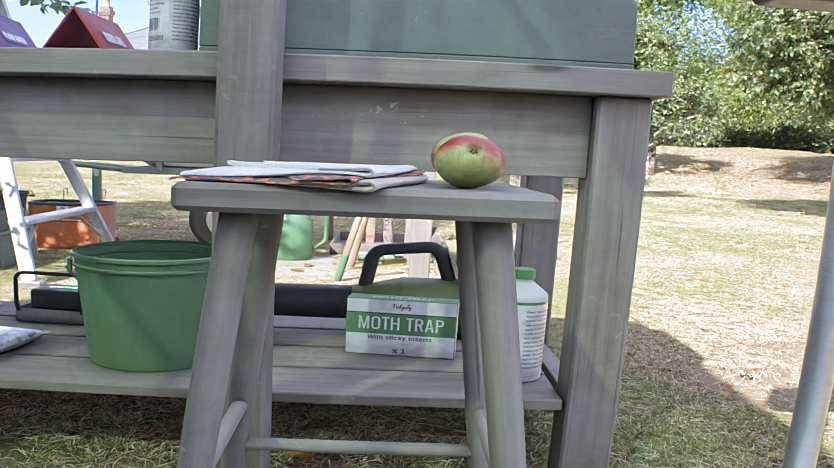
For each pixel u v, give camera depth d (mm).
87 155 1118
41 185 8221
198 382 667
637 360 1984
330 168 624
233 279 665
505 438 674
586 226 1126
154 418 1427
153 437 1321
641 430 1454
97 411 1440
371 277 1555
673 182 14207
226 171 648
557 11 1079
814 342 853
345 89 1110
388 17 1076
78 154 1118
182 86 1104
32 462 1200
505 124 1122
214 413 672
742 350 2118
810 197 12897
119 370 1235
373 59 1047
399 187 672
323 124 1118
